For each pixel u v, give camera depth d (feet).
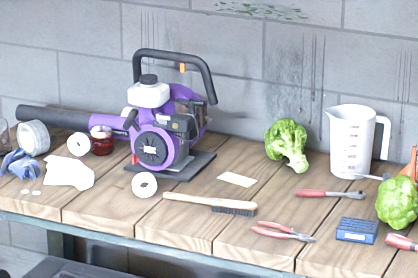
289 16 11.016
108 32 11.949
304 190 10.376
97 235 10.264
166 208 10.174
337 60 10.971
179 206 10.212
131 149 10.826
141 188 10.385
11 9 12.366
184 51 11.648
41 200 10.320
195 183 10.670
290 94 11.317
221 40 11.423
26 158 10.954
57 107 12.517
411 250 9.439
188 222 9.917
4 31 12.513
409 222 9.698
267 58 11.280
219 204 10.027
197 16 11.438
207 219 9.972
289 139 10.943
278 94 11.373
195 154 11.211
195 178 10.775
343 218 9.747
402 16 10.535
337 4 10.763
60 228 10.417
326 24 10.884
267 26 11.153
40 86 12.577
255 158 11.219
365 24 10.717
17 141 11.612
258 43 11.261
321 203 10.274
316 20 10.912
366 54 10.823
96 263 13.158
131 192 10.484
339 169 10.752
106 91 12.230
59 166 10.885
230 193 10.468
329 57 10.995
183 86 11.108
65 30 12.168
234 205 9.994
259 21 11.170
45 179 10.670
